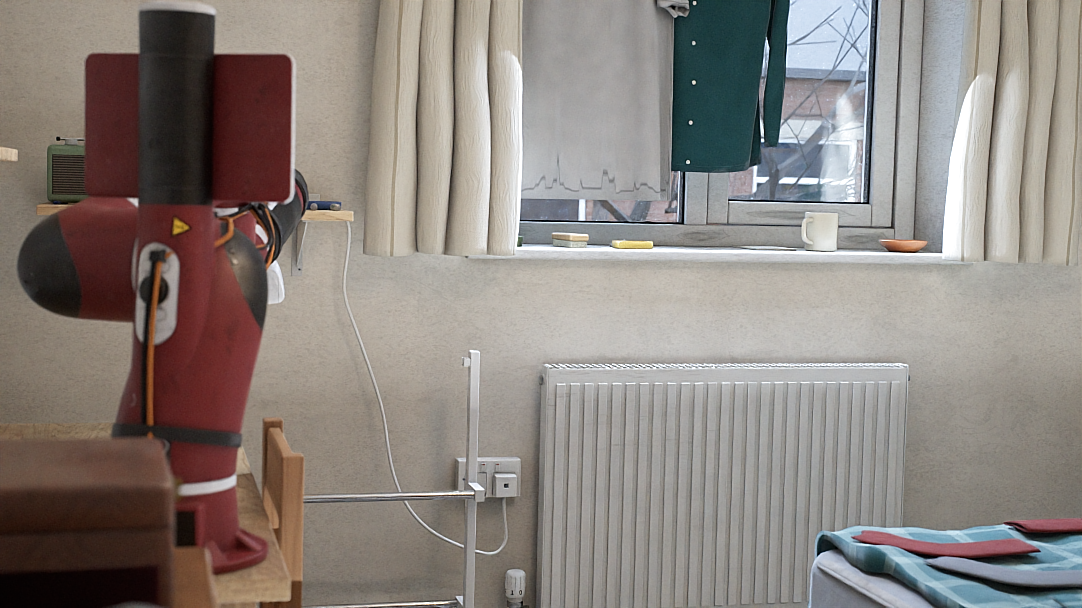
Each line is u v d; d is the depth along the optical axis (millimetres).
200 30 1674
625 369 3573
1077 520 2773
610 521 3587
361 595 3532
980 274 3855
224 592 1639
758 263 3708
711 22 3724
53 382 3332
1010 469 3916
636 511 3601
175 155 1671
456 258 3527
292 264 3435
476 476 3392
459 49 3343
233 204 2178
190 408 1675
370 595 3538
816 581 2657
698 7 3717
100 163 1754
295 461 1942
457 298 3535
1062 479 3955
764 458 3669
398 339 3508
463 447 3565
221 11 3359
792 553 3710
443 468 3557
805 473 3698
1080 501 3972
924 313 3825
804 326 3750
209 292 1704
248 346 1723
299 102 3414
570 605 3578
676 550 3632
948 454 3871
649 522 3612
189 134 1675
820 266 3748
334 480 3497
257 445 3449
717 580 3663
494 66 3371
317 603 3509
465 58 3335
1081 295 3928
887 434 3748
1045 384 3922
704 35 3724
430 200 3357
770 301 3723
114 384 3364
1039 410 3924
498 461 3548
